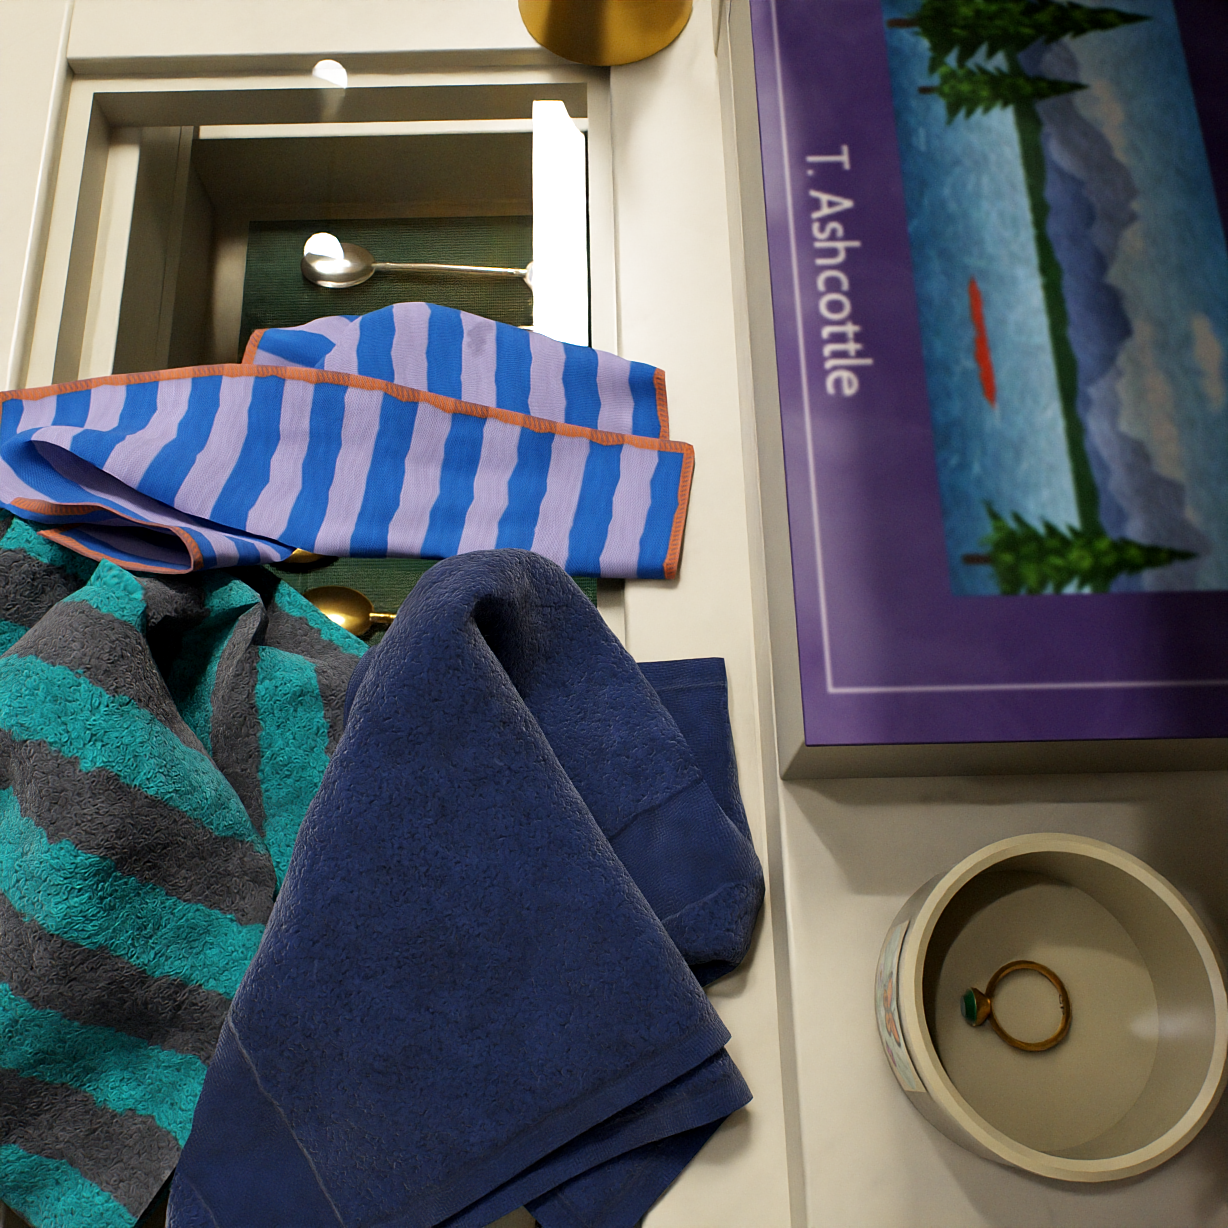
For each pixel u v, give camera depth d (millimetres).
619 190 411
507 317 537
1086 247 315
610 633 350
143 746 301
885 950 291
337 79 429
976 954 296
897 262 313
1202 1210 282
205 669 340
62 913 288
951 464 295
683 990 305
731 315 395
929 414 299
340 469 370
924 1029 262
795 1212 299
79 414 384
